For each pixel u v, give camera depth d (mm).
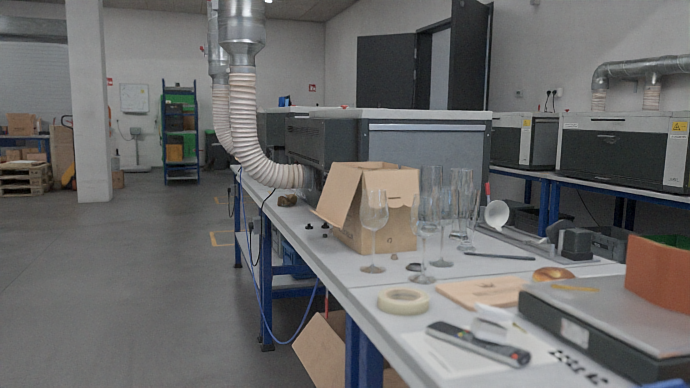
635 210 4014
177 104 8863
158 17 11281
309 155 1975
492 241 1647
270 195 2367
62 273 3952
